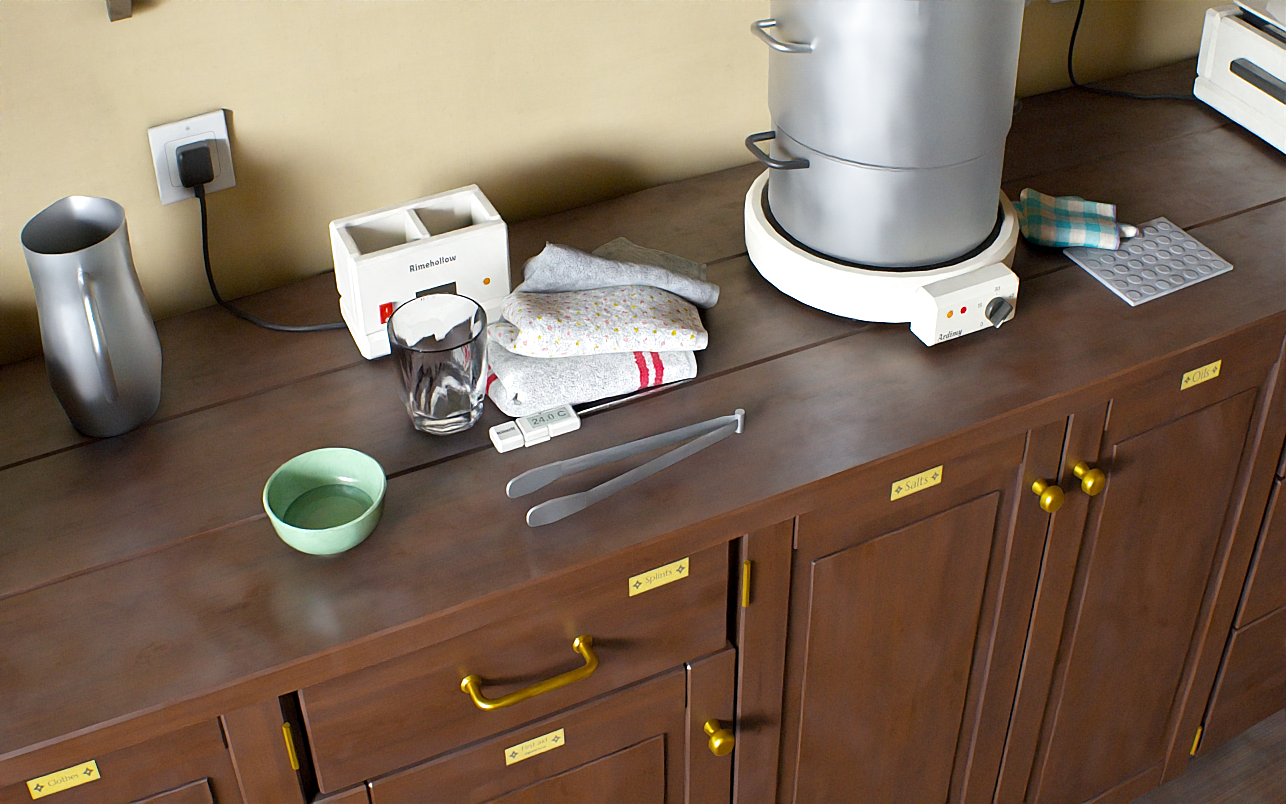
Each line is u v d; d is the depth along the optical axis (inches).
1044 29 76.61
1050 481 59.96
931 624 61.28
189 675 45.13
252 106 59.40
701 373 57.57
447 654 49.50
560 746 54.46
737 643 56.45
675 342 56.47
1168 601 69.70
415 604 47.68
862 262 58.69
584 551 49.62
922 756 66.28
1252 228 66.26
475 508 51.43
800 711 60.38
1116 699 72.18
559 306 56.90
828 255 59.56
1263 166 71.22
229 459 53.72
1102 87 78.32
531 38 63.66
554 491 52.10
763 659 57.21
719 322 60.36
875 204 57.12
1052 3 75.94
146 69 56.49
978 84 54.72
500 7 62.24
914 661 62.09
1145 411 60.67
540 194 67.93
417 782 52.03
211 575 48.78
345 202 63.61
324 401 56.48
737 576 54.78
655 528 50.49
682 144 70.06
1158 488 64.22
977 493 58.47
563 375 55.22
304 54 59.30
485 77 63.62
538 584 48.66
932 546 58.60
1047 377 57.06
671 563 52.13
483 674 50.74
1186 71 80.26
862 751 63.79
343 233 57.39
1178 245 64.68
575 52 64.99
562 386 55.06
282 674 45.66
